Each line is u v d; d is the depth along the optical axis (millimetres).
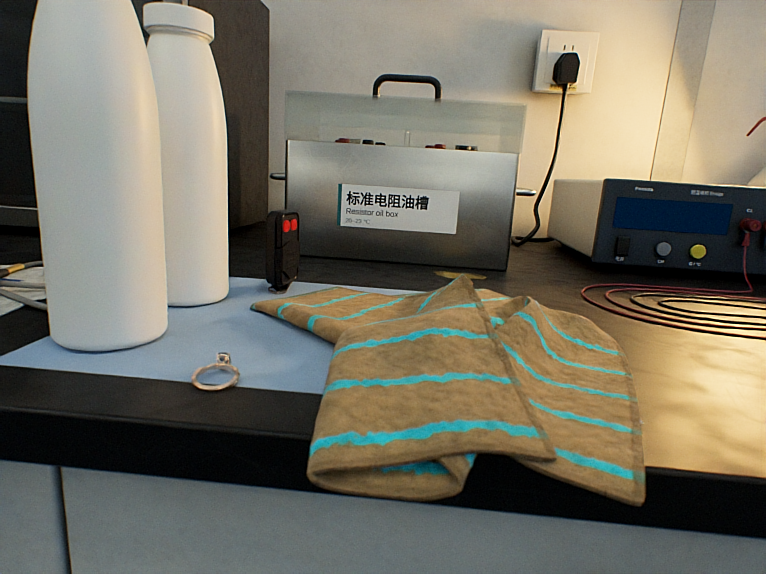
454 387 199
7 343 252
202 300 332
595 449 182
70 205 226
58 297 238
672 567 224
